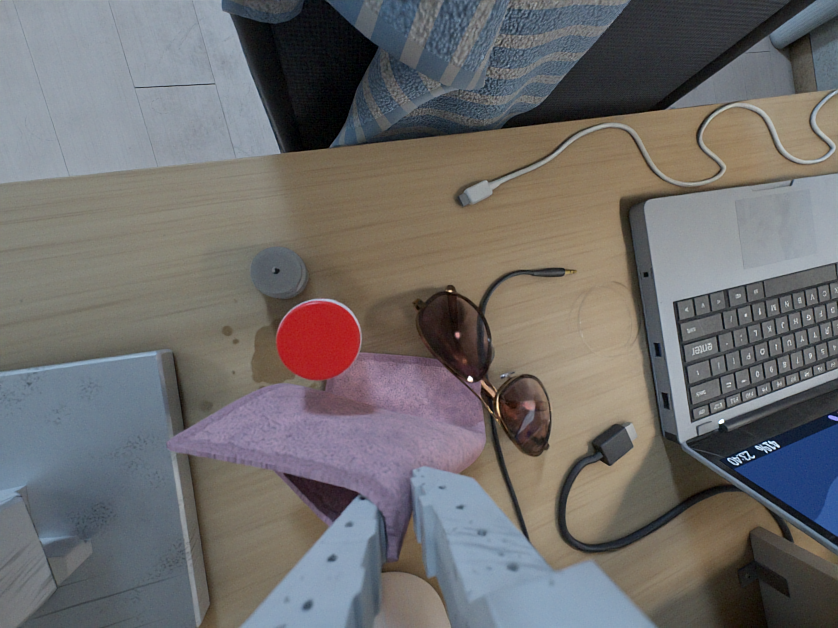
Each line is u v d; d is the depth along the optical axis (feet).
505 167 0.811
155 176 0.617
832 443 0.843
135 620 0.565
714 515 1.000
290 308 0.679
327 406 0.430
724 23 0.851
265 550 0.668
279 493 0.674
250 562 0.660
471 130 0.917
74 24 2.504
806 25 4.235
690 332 0.892
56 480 0.537
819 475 0.764
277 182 0.673
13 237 0.563
